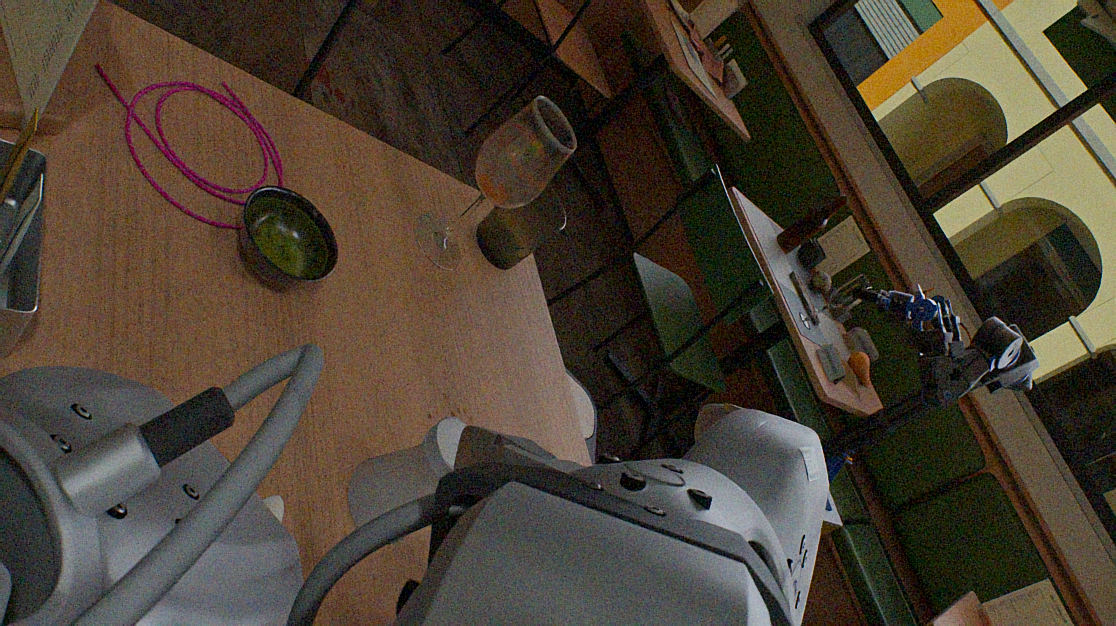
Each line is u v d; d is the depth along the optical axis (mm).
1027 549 2473
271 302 583
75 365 440
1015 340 1852
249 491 98
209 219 570
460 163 2475
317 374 133
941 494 2663
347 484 556
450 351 736
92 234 489
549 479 123
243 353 539
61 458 119
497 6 2666
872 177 3104
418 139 2332
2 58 480
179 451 127
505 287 881
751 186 3396
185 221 555
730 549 110
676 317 2145
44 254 457
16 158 388
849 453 2233
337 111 2054
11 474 123
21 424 118
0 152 426
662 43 2522
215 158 610
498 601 77
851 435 2232
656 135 3279
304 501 519
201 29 1769
